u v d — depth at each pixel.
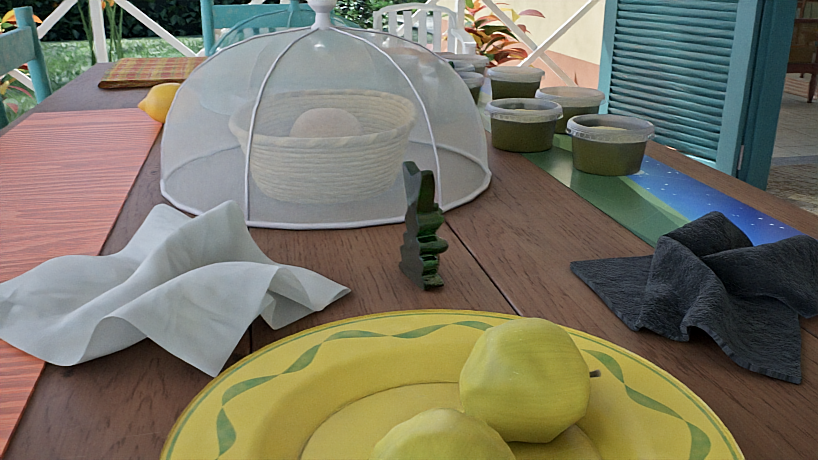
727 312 0.440
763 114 2.912
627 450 0.330
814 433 0.363
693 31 3.033
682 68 3.107
